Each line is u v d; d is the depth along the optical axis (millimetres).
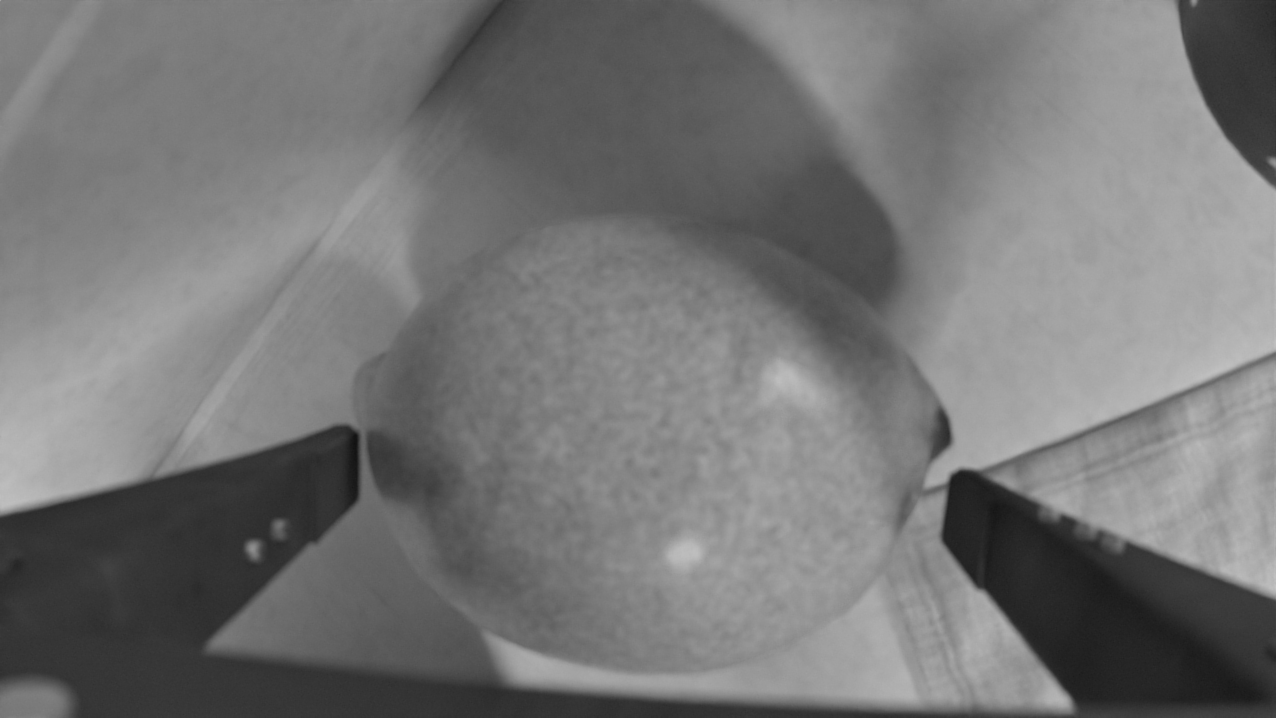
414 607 195
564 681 189
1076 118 165
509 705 51
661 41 181
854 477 118
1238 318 160
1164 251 163
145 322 163
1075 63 165
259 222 171
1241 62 141
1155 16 161
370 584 197
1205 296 162
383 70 169
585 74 184
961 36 169
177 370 184
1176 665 75
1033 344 168
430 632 195
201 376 194
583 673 188
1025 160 168
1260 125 146
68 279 137
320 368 198
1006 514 118
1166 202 162
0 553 70
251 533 105
